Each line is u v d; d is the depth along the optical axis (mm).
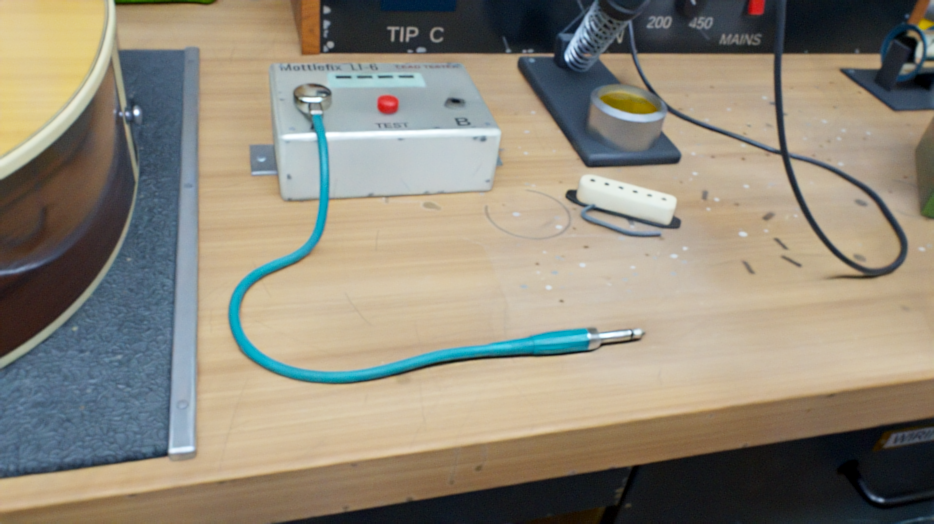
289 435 375
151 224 478
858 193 627
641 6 606
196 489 352
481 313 460
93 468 348
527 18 741
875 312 507
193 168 529
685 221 564
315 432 378
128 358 392
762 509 610
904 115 760
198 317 429
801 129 707
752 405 432
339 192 528
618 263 515
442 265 491
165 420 366
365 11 695
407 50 729
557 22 752
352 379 402
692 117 700
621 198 549
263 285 456
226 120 598
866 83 802
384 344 430
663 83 750
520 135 635
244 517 375
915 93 797
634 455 433
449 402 403
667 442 433
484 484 412
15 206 349
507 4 726
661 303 487
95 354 392
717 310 489
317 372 400
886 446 593
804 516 639
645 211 549
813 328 486
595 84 702
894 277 541
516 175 586
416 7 704
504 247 513
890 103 769
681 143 658
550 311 469
